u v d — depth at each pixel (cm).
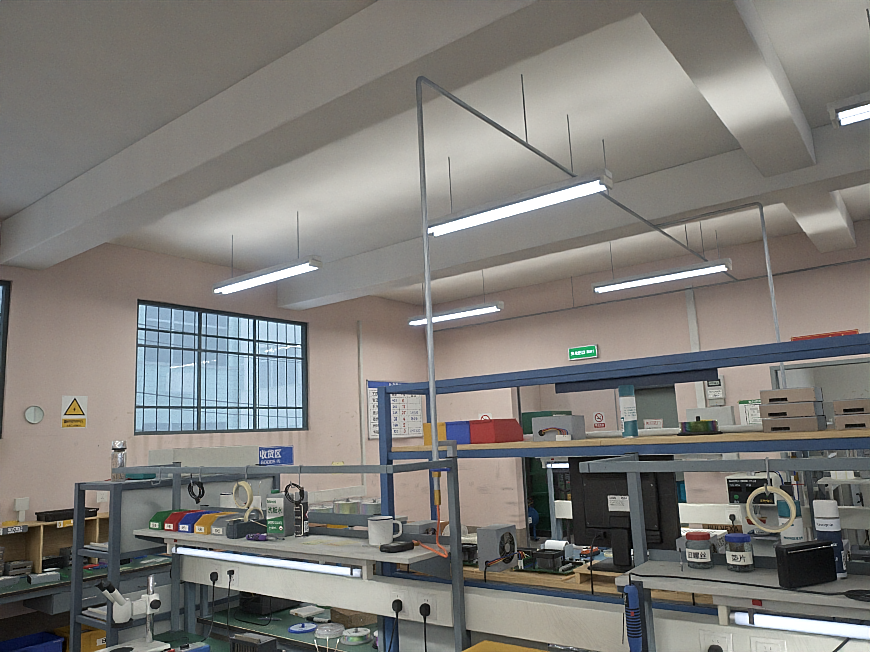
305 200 486.4
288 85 296.2
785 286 633.7
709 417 652.6
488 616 217.7
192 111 344.3
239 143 314.9
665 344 699.1
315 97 283.6
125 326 564.8
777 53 318.4
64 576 435.5
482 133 390.9
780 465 137.8
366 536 251.8
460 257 558.5
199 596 338.8
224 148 322.3
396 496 809.8
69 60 296.6
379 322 828.8
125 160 384.5
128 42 285.8
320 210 509.2
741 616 151.9
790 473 622.2
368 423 785.6
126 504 315.4
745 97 311.7
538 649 219.9
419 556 211.3
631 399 221.3
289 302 689.2
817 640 160.6
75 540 327.6
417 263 587.1
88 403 531.1
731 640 172.2
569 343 767.7
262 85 308.4
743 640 170.7
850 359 594.0
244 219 521.2
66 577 438.8
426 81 257.4
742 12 249.9
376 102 281.3
